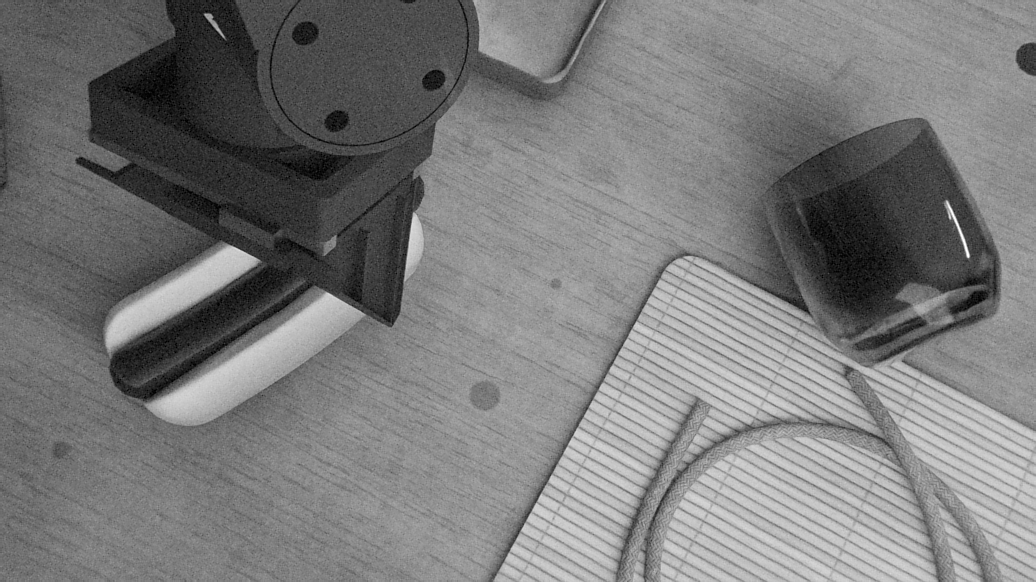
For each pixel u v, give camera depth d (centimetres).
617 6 57.8
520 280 52.7
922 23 58.1
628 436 50.0
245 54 29.5
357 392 50.6
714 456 49.2
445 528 48.8
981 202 54.8
